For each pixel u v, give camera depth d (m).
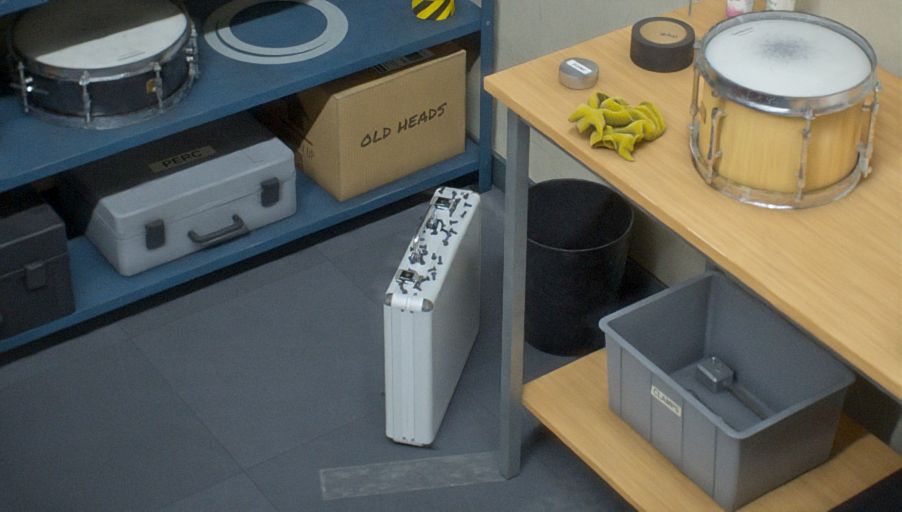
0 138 3.813
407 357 3.629
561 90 3.204
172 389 3.898
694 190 2.955
